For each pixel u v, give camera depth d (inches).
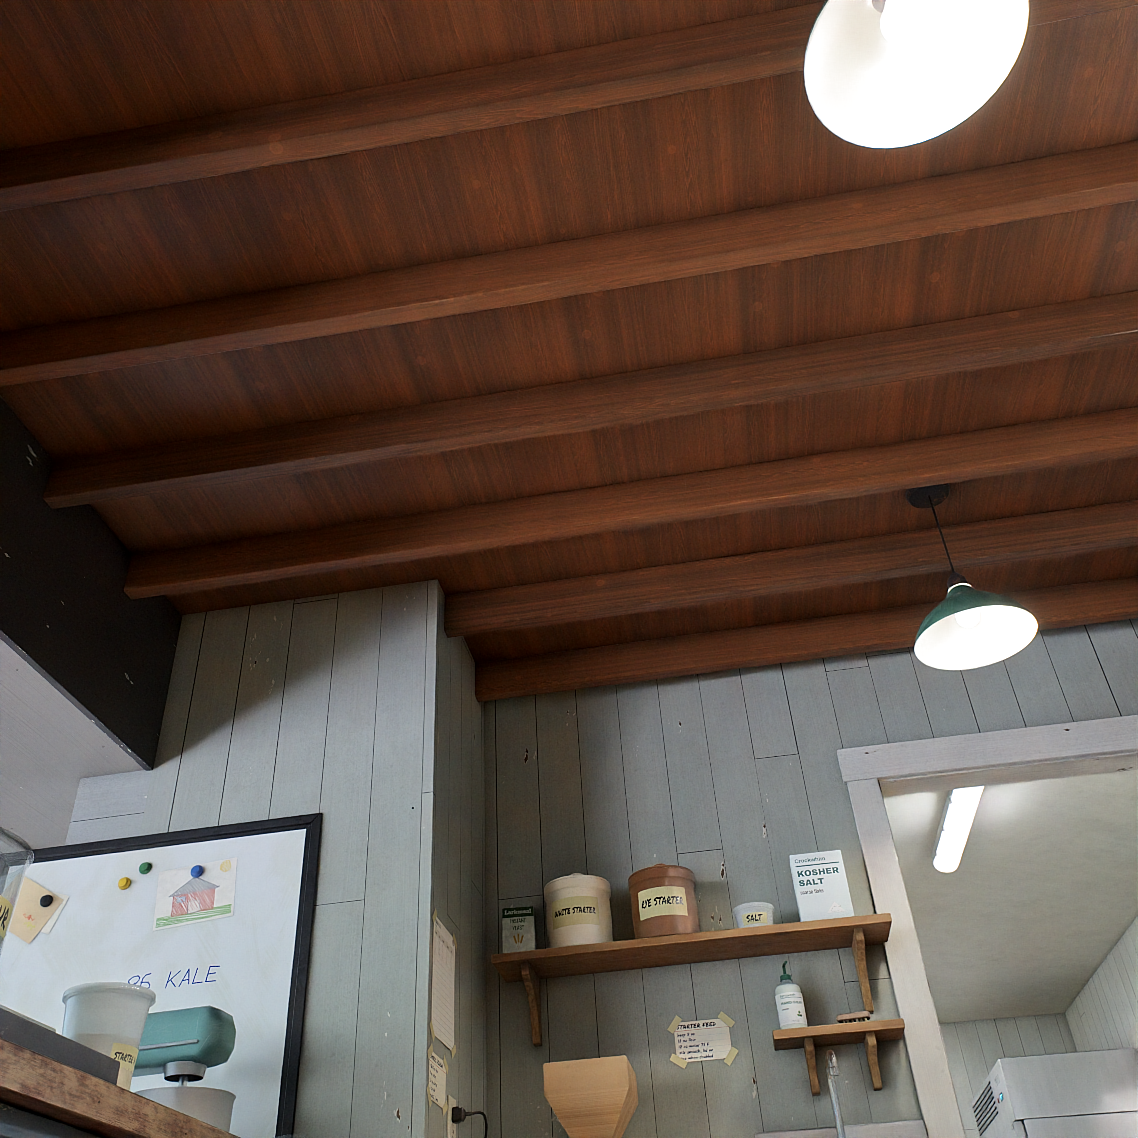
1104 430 113.22
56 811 129.78
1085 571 138.21
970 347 100.97
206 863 114.66
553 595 131.97
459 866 122.89
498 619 131.21
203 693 127.59
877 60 65.80
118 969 109.65
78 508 114.91
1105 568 137.92
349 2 77.00
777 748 139.16
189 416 107.94
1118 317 100.21
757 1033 120.34
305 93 82.08
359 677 125.45
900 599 141.00
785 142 87.52
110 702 115.80
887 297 100.81
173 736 124.81
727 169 89.15
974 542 126.96
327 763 119.62
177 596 131.70
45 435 109.00
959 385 110.48
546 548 128.19
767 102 84.70
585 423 104.40
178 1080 94.92
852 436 115.63
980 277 99.61
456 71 81.10
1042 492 125.02
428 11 77.76
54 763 120.33
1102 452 112.14
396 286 93.55
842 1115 114.62
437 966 108.02
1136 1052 260.40
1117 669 138.25
